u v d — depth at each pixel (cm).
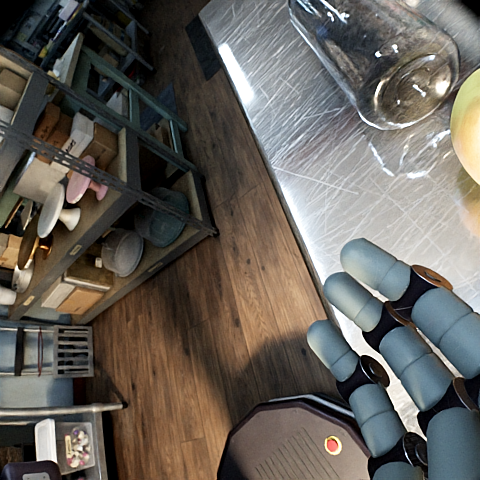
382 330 9.8
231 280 146.7
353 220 19.6
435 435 6.6
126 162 125.5
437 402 7.5
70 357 193.2
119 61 280.0
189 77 234.5
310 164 23.0
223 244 157.0
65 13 210.5
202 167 187.2
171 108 235.6
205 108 205.2
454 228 15.8
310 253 20.9
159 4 359.8
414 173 18.0
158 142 165.1
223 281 149.7
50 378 187.0
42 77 104.9
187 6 293.2
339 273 11.2
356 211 19.7
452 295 7.5
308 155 23.4
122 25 439.2
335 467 73.4
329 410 80.6
